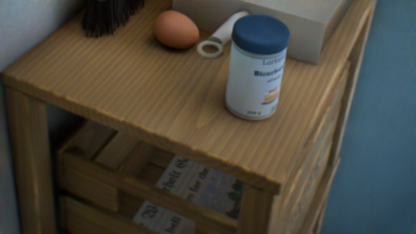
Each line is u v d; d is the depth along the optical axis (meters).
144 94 0.687
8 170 0.780
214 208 1.031
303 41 0.750
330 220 1.347
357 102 1.181
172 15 0.748
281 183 0.592
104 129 0.915
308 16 0.853
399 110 1.148
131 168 1.057
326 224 1.358
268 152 0.623
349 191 1.287
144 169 1.103
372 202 1.273
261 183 0.600
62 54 0.739
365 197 1.276
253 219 0.630
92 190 0.819
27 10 0.723
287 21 0.747
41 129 0.755
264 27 0.639
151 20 0.818
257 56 0.618
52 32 0.784
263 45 0.611
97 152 0.929
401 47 1.089
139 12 0.832
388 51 1.104
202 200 1.043
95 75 0.709
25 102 0.711
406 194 1.227
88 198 0.831
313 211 1.076
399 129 1.166
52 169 0.882
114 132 0.968
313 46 0.748
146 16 0.825
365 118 1.189
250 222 0.633
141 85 0.700
